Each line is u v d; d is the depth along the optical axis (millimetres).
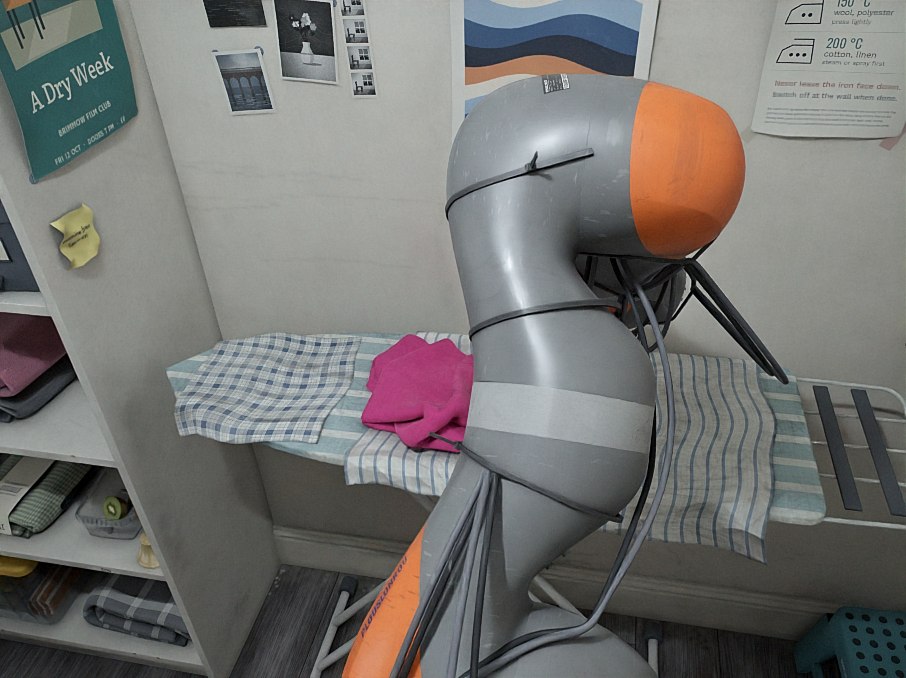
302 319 1551
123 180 1251
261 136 1324
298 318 1552
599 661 498
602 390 507
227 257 1495
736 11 1062
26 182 1045
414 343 1370
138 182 1291
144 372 1355
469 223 559
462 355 1349
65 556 1581
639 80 555
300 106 1276
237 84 1271
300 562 2029
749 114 1140
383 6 1153
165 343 1413
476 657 451
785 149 1160
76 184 1142
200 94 1300
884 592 1684
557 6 1101
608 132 528
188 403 1282
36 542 1613
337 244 1426
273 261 1479
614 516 527
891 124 1104
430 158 1285
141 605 1762
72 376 1514
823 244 1237
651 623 1823
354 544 1937
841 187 1177
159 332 1390
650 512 540
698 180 529
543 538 501
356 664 523
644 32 1096
